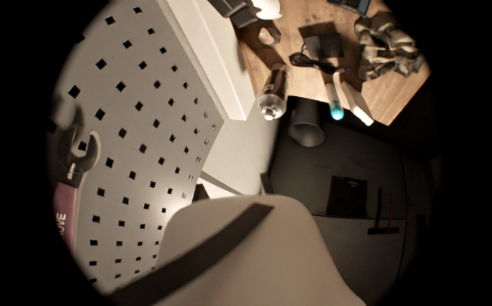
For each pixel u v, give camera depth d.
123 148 0.080
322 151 1.173
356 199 0.737
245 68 0.235
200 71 0.182
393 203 0.483
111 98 0.051
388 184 0.624
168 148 0.150
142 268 0.070
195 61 0.160
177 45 0.099
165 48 0.085
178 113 0.154
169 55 0.097
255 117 0.516
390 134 0.732
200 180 0.258
